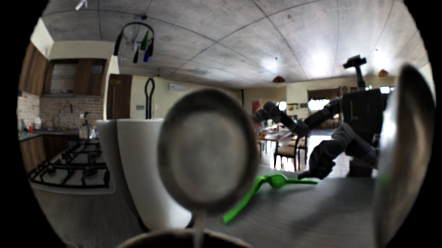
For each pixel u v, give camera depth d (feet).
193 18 5.115
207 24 5.767
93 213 0.289
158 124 0.513
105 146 0.454
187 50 8.702
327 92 20.431
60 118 2.363
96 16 2.234
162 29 5.571
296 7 3.754
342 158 6.280
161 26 5.271
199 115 0.288
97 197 0.488
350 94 1.476
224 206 0.182
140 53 7.754
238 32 6.639
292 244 0.343
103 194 0.576
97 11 1.992
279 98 20.212
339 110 1.866
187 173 0.250
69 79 2.818
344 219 0.329
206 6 4.308
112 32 4.121
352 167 1.554
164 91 15.936
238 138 0.256
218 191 0.223
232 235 0.513
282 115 1.821
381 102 0.802
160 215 0.451
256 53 9.484
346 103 1.585
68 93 2.673
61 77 2.118
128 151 0.437
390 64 3.462
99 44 4.243
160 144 0.236
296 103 17.996
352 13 2.302
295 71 12.987
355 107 1.376
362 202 0.352
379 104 0.851
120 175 0.509
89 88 3.751
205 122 0.285
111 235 0.222
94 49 4.029
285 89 19.366
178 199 0.192
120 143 0.449
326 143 0.693
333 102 1.922
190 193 0.220
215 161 0.257
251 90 24.560
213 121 0.282
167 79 16.039
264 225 0.579
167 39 6.748
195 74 14.913
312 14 3.855
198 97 0.266
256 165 0.186
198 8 4.391
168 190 0.196
